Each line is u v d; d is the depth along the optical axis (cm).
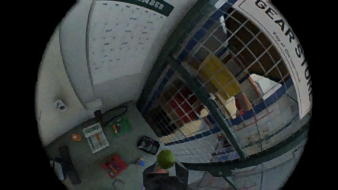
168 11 15.0
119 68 23.9
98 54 13.7
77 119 20.8
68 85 9.9
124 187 20.4
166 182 11.9
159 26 19.2
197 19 18.4
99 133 28.4
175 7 14.5
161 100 63.4
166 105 63.4
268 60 20.3
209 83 36.5
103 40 11.8
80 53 9.0
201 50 54.8
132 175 26.8
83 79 14.7
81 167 13.1
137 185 24.4
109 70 21.1
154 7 11.9
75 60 8.8
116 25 10.9
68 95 11.2
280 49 5.8
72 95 12.8
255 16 6.2
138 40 19.7
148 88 44.3
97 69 16.9
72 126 19.1
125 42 17.3
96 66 15.8
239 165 25.0
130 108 46.6
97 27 7.8
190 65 36.4
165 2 11.5
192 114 56.4
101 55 14.7
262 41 15.0
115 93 33.4
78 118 21.2
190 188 93.7
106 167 21.4
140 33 17.8
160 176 12.6
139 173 29.2
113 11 7.1
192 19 17.9
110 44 14.3
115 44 15.5
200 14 16.5
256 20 6.9
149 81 41.6
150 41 23.1
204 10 15.0
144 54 26.9
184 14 18.6
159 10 13.5
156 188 10.7
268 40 10.8
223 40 59.4
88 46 9.7
